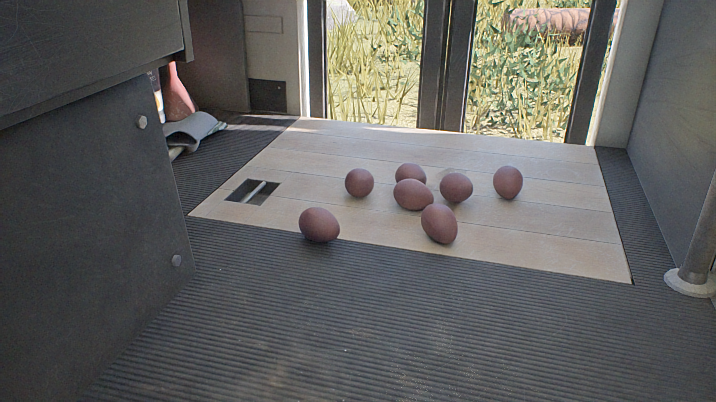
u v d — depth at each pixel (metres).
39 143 0.574
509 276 0.878
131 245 0.720
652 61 1.238
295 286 0.846
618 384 0.678
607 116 1.355
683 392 0.668
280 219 1.032
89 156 0.641
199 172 1.216
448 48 1.412
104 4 0.559
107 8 0.563
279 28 1.473
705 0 0.950
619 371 0.697
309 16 1.462
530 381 0.679
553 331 0.762
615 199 1.125
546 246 0.960
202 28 1.510
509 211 1.073
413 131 1.468
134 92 0.711
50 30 0.499
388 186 1.165
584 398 0.657
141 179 0.732
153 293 0.769
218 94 1.586
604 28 1.291
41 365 0.592
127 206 0.708
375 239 0.973
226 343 0.732
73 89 0.534
